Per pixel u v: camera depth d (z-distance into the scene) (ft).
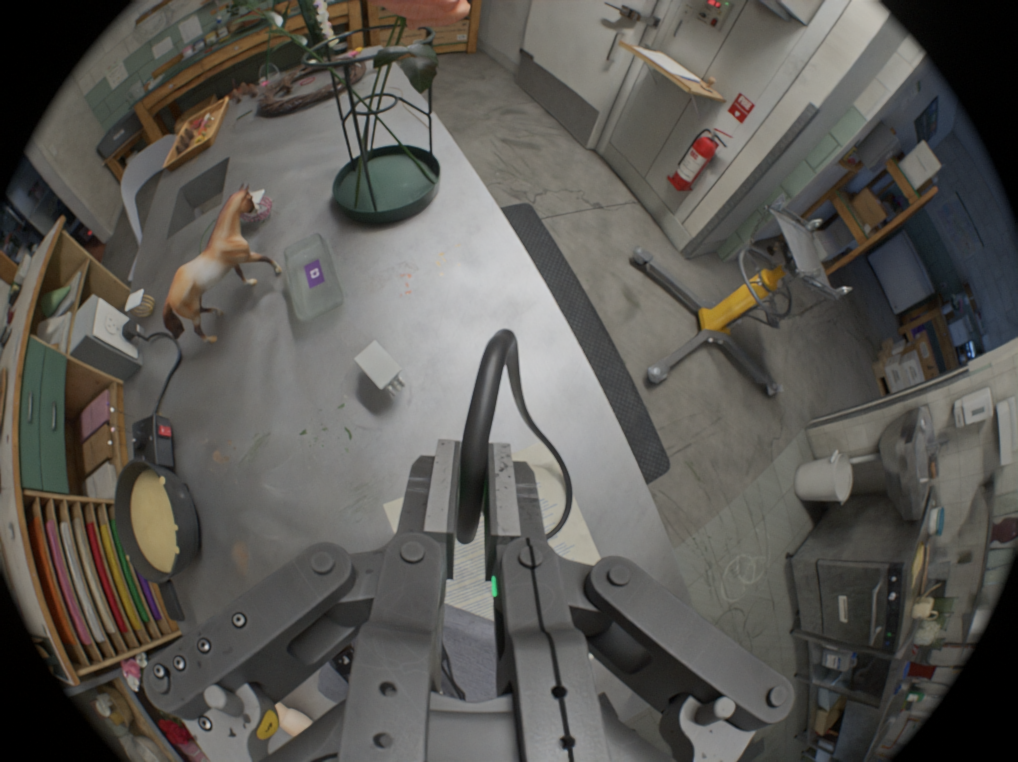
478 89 6.468
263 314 1.307
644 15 2.752
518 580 0.197
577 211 5.478
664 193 5.206
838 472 4.086
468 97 6.290
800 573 3.711
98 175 2.794
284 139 1.645
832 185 4.238
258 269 1.361
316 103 1.796
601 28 3.541
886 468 2.738
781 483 4.641
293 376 1.258
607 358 4.722
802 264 2.733
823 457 4.630
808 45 1.213
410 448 1.253
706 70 2.867
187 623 0.832
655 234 5.618
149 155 2.023
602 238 5.373
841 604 2.702
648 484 4.345
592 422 1.373
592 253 5.244
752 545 4.274
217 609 0.909
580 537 1.239
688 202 4.812
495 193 5.356
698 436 4.637
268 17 0.446
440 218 1.552
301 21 3.434
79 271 2.195
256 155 1.584
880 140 2.016
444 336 1.389
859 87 1.189
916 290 5.949
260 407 1.202
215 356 1.220
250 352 1.253
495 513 0.252
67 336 1.930
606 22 3.353
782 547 4.324
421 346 1.365
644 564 1.238
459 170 1.667
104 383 2.918
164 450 0.965
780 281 6.010
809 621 3.398
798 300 5.981
